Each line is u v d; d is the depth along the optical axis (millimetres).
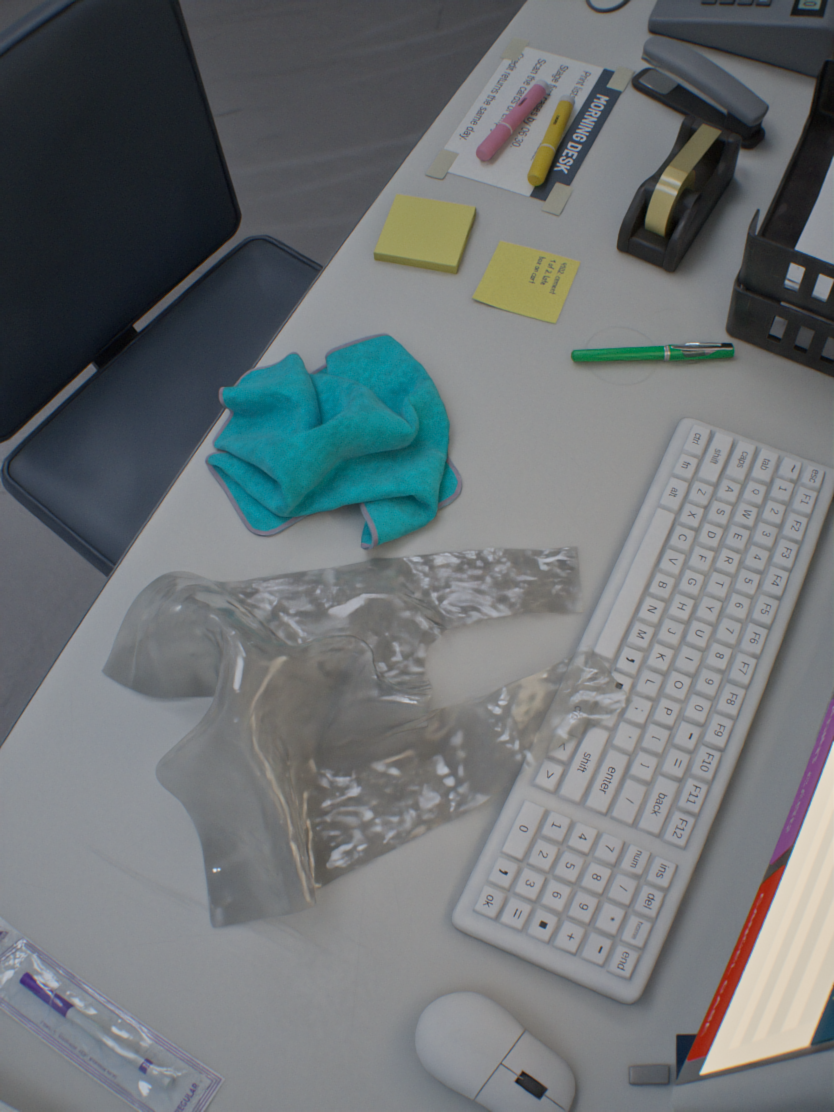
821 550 877
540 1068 682
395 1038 722
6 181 1085
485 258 1024
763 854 769
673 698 806
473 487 913
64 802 804
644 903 734
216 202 1362
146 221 1288
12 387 1249
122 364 1362
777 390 947
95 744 824
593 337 978
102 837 791
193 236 1357
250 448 889
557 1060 691
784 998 422
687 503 876
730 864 767
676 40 1166
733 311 943
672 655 818
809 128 999
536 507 903
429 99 2219
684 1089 551
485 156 1071
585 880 745
